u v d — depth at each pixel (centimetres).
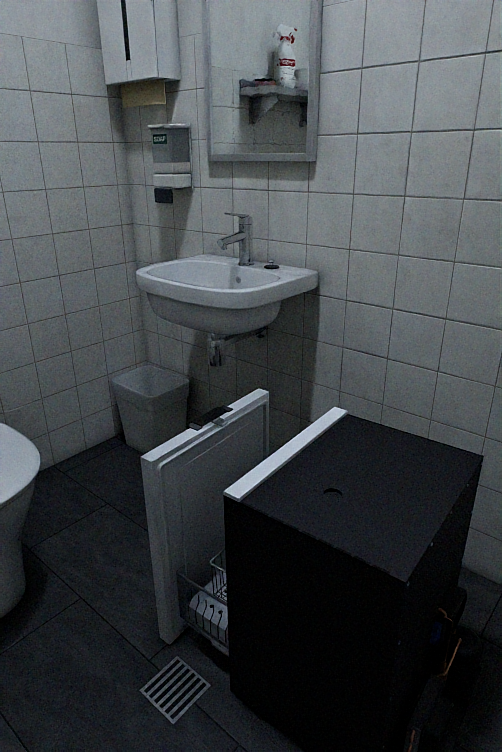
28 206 175.7
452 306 133.5
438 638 108.4
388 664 85.4
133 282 217.3
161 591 125.2
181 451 116.4
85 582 152.1
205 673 125.1
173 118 177.3
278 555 93.7
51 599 146.4
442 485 100.0
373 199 138.7
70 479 200.6
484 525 146.8
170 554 121.4
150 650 131.0
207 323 143.5
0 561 132.7
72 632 136.2
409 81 123.6
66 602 145.4
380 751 93.9
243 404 134.3
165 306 152.0
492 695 119.2
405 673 95.6
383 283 144.4
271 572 96.6
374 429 120.4
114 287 210.7
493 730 112.0
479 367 133.8
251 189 164.7
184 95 171.0
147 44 160.9
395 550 83.8
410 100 124.8
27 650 131.4
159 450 113.8
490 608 141.9
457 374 138.3
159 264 167.6
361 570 82.4
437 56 118.0
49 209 181.6
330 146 142.2
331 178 145.0
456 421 142.7
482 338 131.0
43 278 186.4
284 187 156.2
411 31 120.0
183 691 120.8
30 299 184.6
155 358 228.1
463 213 124.8
